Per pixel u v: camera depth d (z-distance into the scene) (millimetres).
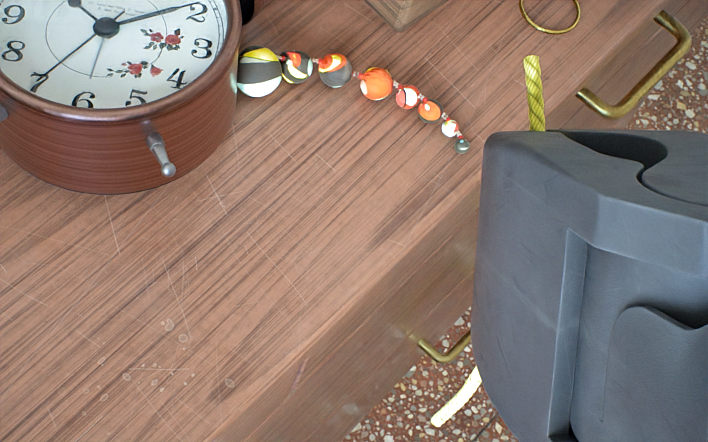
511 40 629
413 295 844
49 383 504
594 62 634
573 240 300
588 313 300
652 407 272
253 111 582
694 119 1649
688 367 261
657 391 269
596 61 635
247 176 565
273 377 525
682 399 260
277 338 531
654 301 278
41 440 493
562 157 312
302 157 575
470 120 602
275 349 528
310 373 717
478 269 366
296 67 580
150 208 549
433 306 1001
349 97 595
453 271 936
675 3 858
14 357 506
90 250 534
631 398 281
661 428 269
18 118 502
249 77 568
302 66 581
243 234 551
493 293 348
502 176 337
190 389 513
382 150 585
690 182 294
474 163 590
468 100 607
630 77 964
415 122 595
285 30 607
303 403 786
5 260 525
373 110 594
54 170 521
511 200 331
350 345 769
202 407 511
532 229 319
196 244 545
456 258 892
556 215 305
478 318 365
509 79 618
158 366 516
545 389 317
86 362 511
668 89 1665
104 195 548
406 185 578
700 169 306
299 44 605
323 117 587
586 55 633
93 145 502
